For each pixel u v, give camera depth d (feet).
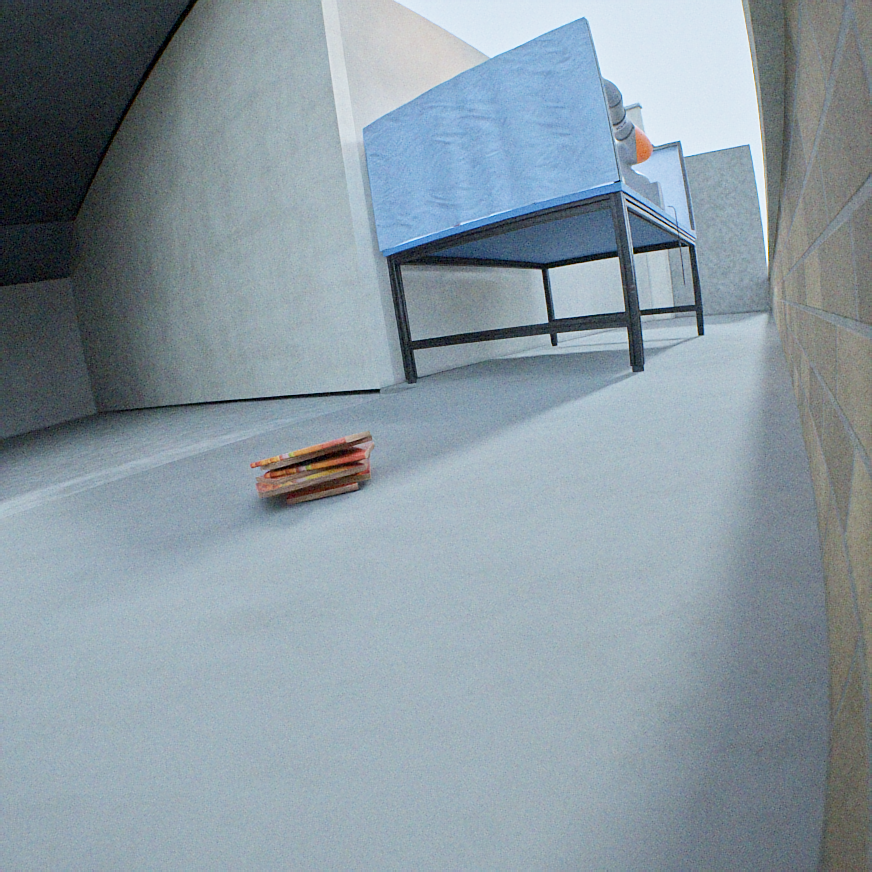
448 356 9.759
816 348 1.538
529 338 12.455
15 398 22.245
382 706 1.017
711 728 0.761
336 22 6.993
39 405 23.402
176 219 12.175
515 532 1.857
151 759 0.861
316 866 0.616
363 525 2.182
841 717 0.580
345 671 1.162
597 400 4.245
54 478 5.305
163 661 1.251
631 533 1.659
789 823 0.515
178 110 10.862
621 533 1.676
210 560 1.991
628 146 6.735
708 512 1.682
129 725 0.970
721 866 0.492
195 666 1.223
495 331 6.881
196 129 10.394
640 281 21.488
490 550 1.741
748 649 0.941
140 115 12.727
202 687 1.127
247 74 8.511
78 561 2.125
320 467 2.670
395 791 0.771
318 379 9.375
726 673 0.891
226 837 0.671
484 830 0.662
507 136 5.765
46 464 6.859
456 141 6.274
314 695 1.077
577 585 1.399
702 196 20.711
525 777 0.762
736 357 5.732
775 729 0.704
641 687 0.926
